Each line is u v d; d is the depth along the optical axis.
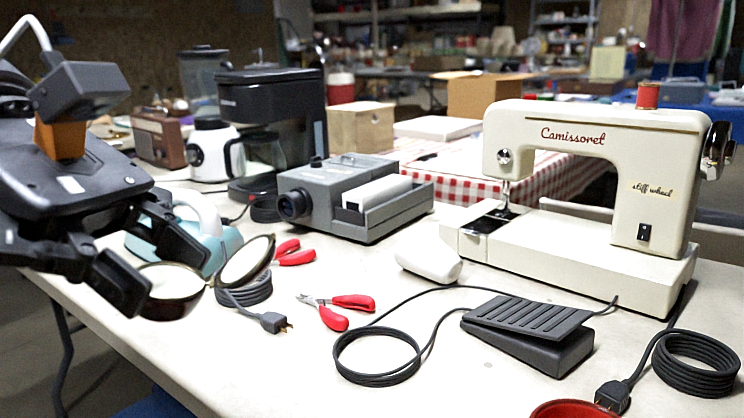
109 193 0.333
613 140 0.727
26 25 0.309
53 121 0.311
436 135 1.863
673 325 0.670
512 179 0.861
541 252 0.772
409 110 6.230
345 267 0.870
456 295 0.765
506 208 0.929
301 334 0.676
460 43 10.368
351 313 0.724
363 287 0.798
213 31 4.989
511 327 0.604
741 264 1.045
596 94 3.048
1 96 0.346
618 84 3.091
